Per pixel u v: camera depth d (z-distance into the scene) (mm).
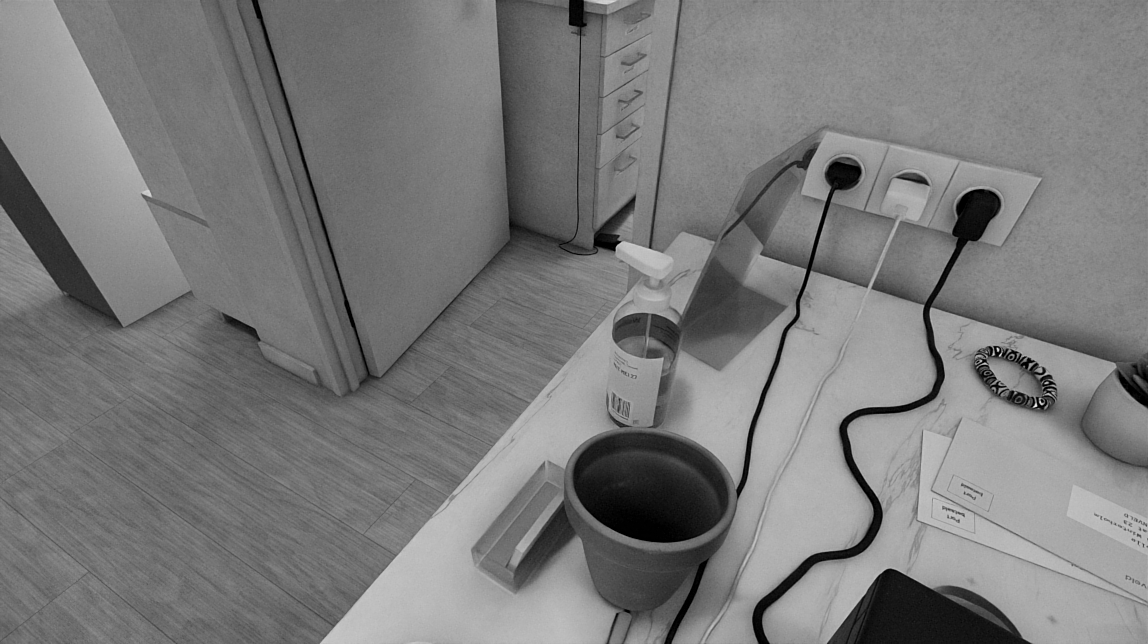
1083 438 568
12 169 1637
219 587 1340
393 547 1426
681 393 596
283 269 1512
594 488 432
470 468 1605
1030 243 644
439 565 453
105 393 1761
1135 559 471
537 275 2281
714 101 725
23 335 1935
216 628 1273
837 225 738
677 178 810
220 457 1604
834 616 433
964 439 559
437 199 1864
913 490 518
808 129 690
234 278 1686
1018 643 297
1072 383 625
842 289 738
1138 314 632
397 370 1873
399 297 1814
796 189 737
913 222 682
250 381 1817
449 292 2096
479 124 1977
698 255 785
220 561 1386
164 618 1285
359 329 1716
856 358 643
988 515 497
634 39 2052
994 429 573
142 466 1574
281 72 1243
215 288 1842
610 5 1810
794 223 764
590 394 591
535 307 2134
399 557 456
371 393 1797
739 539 477
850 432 565
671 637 414
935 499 509
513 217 2531
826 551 472
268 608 1309
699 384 606
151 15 1179
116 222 1852
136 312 2000
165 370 1839
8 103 1535
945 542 481
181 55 1205
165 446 1625
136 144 1559
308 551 1412
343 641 409
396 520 1481
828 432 564
